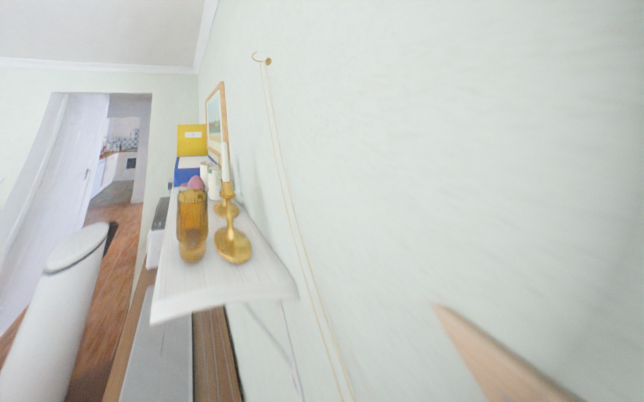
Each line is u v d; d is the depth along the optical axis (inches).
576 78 4.56
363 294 8.06
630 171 4.37
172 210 19.25
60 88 64.37
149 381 22.87
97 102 93.42
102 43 51.72
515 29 4.96
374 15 6.95
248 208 18.11
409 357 7.27
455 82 5.43
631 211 4.41
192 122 67.20
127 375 23.45
